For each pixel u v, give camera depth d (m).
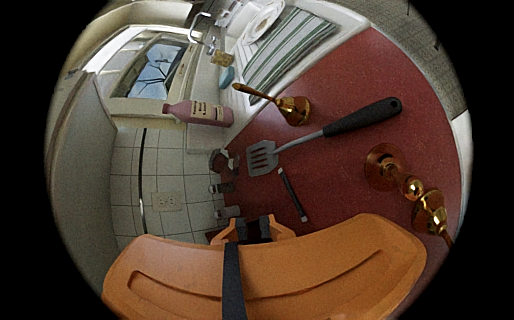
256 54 0.293
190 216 0.365
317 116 0.178
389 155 0.073
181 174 0.401
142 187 0.289
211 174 0.477
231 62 0.487
